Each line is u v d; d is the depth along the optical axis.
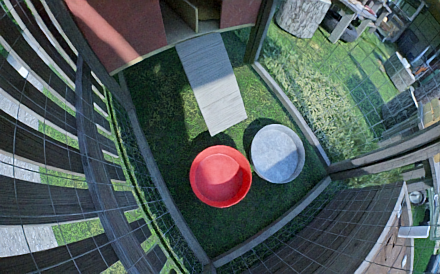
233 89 0.665
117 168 0.546
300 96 0.849
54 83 0.279
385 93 1.079
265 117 0.816
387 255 0.208
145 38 0.442
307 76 0.959
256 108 0.830
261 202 0.669
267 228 0.577
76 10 0.205
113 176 0.482
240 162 0.659
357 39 1.436
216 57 0.590
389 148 0.308
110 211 0.308
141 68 0.885
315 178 0.718
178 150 0.727
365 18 0.997
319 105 0.841
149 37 0.447
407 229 0.199
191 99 0.823
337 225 0.434
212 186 0.650
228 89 0.656
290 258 0.444
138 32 0.404
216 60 0.594
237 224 0.630
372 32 1.588
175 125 0.768
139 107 0.790
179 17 0.603
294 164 0.705
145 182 0.664
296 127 0.810
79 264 0.141
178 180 0.681
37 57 0.193
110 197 0.343
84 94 0.415
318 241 0.432
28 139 0.151
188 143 0.742
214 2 0.612
